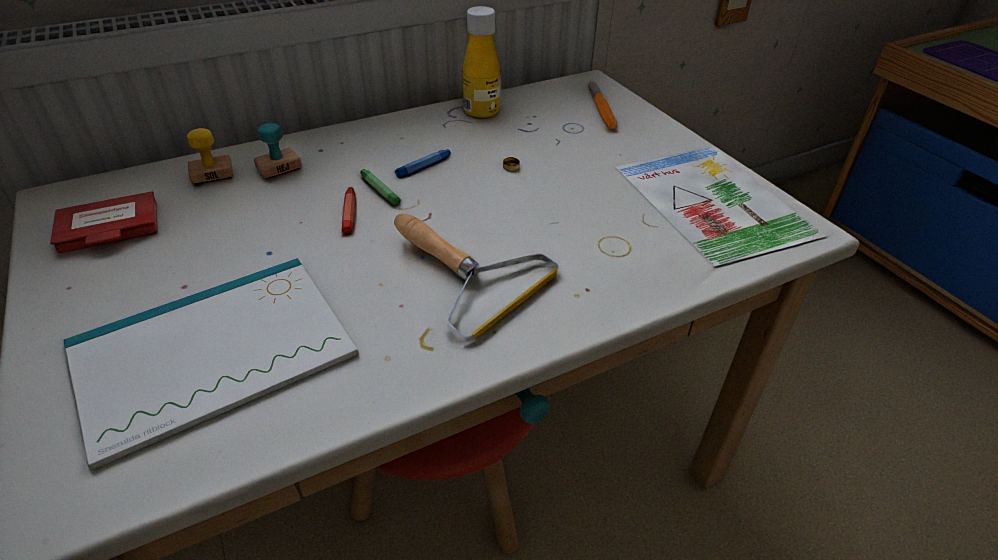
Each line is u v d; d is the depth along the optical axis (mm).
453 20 917
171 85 790
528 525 960
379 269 636
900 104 1331
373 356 548
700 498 999
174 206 712
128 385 510
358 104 922
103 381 513
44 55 709
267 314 575
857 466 1048
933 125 1421
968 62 1169
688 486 1014
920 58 1163
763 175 1655
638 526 962
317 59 860
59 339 556
